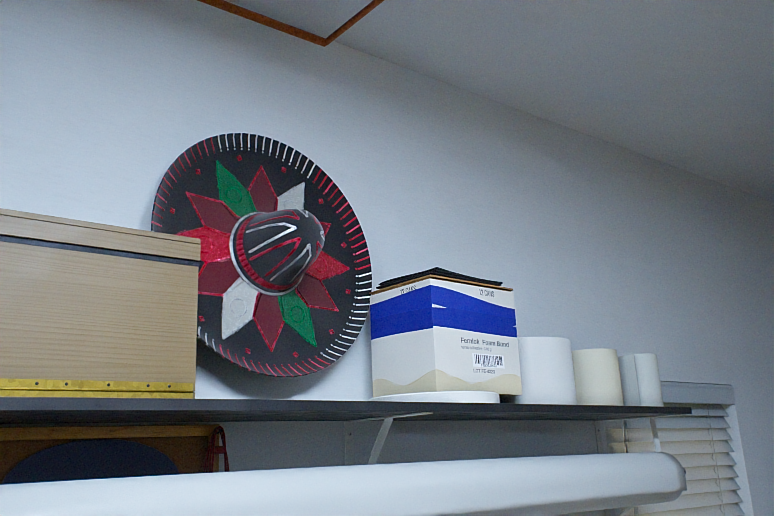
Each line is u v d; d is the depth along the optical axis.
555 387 1.811
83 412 1.140
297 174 1.808
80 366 1.135
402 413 1.545
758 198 3.405
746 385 2.948
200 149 1.623
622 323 2.526
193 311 1.268
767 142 2.799
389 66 2.105
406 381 1.656
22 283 1.111
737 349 2.970
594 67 2.192
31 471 1.298
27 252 1.125
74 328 1.142
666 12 1.935
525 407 1.694
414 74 2.162
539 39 2.030
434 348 1.604
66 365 1.123
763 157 2.944
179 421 1.474
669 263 2.803
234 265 1.597
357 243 1.851
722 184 3.217
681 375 2.678
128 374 1.176
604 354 2.012
